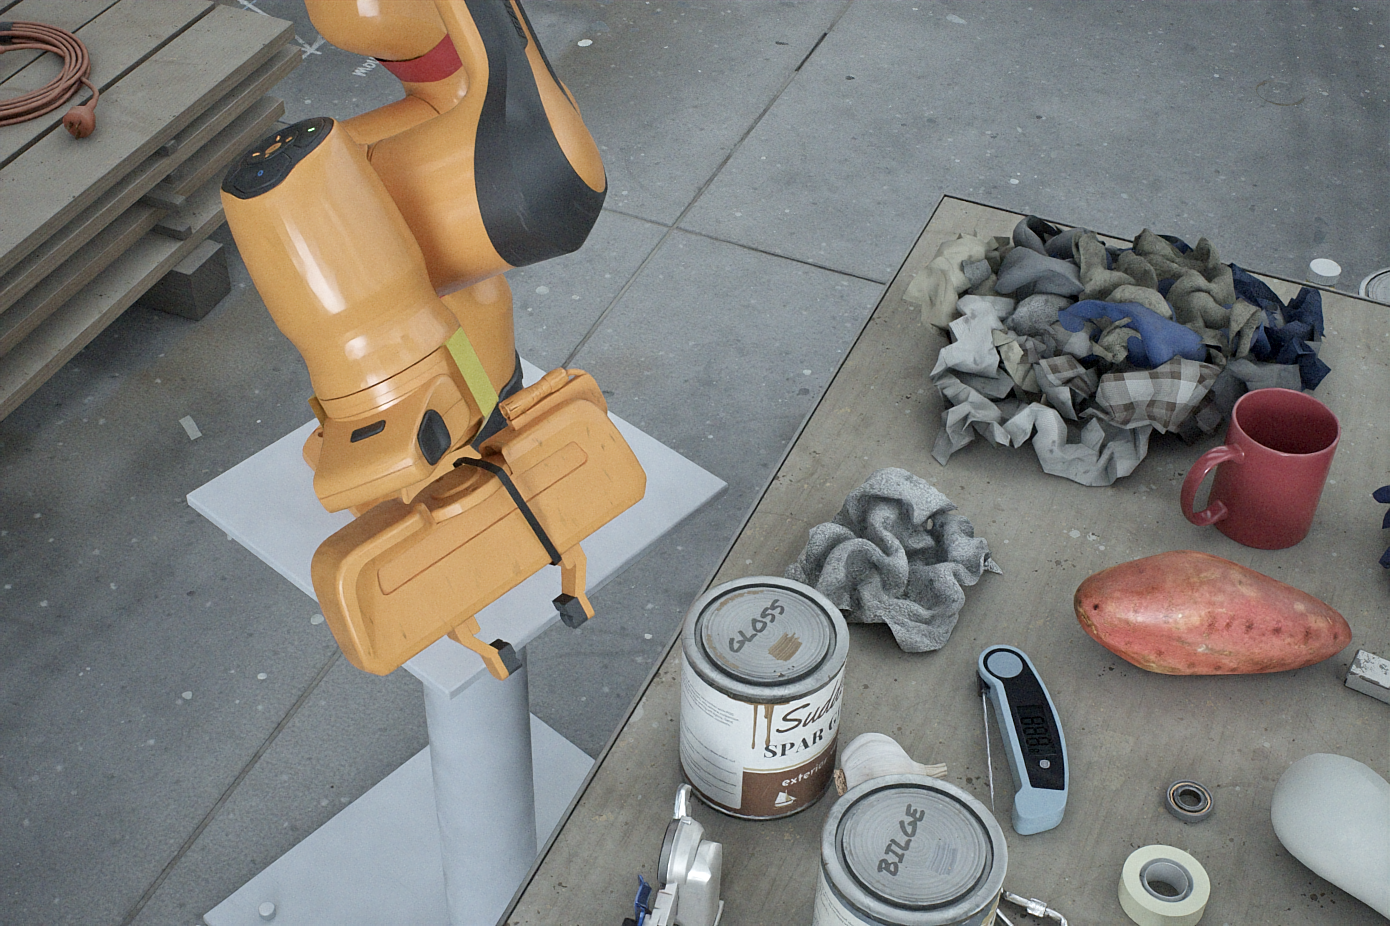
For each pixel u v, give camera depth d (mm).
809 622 1209
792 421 2725
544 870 1212
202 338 2835
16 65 2808
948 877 1062
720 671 1181
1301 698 1341
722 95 3410
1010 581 1422
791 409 2746
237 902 2065
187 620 2398
